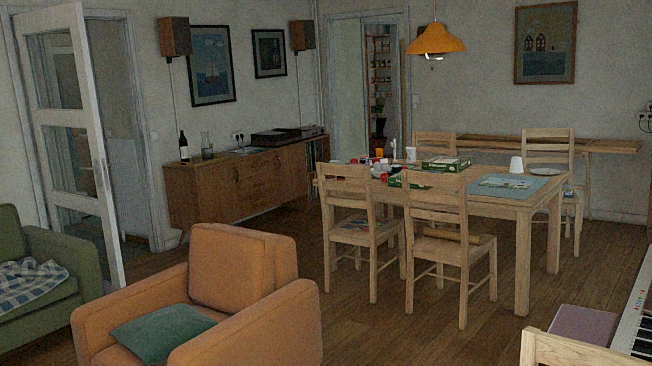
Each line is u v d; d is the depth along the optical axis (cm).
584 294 356.1
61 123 353.3
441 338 312.9
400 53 804.2
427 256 330.8
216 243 261.7
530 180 358.1
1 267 331.7
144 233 491.8
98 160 332.4
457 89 554.1
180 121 489.3
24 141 380.5
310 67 634.3
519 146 486.6
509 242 457.6
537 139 513.7
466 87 548.0
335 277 407.8
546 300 351.1
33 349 328.9
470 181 366.2
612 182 487.0
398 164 434.1
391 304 358.7
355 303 363.4
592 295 354.0
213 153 495.1
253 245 249.0
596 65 473.6
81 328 238.4
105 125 505.6
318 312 259.1
